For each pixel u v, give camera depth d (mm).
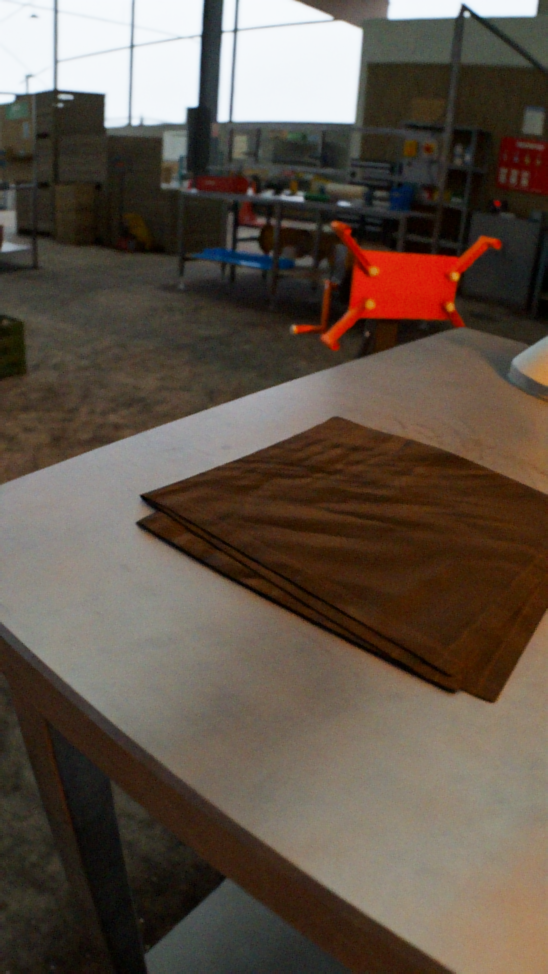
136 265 6656
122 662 227
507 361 650
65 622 244
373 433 421
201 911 710
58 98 8003
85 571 275
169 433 415
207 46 9004
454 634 247
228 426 431
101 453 382
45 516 313
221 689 220
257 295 5433
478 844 166
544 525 329
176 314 4600
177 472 366
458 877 157
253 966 648
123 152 7819
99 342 3830
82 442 2515
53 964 816
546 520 334
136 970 560
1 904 891
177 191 8364
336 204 4283
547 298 5674
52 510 319
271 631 250
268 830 170
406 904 149
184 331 4162
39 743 355
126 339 3917
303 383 524
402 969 141
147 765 190
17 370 3204
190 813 182
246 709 212
